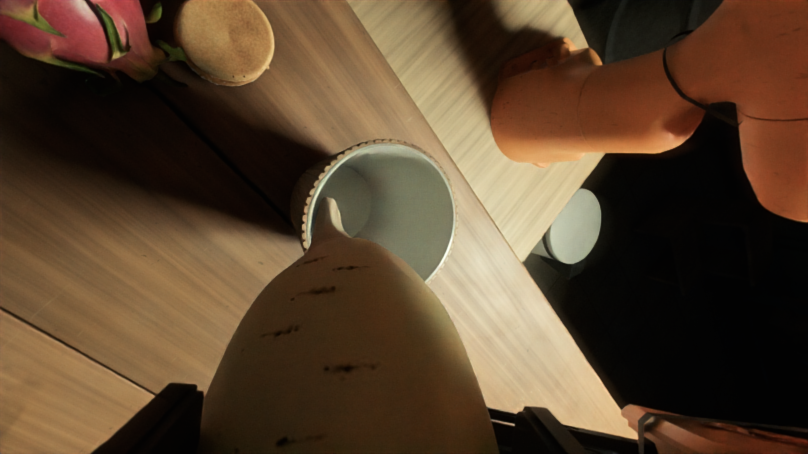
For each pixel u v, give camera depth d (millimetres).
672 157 2233
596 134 444
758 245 1889
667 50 373
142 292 264
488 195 587
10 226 225
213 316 289
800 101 284
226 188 279
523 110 520
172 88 252
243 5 243
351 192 322
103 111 237
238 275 293
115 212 249
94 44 191
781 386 3264
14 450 244
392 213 306
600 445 171
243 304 298
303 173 284
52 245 236
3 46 212
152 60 223
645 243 2246
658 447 159
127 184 250
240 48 246
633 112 395
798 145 301
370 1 449
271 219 298
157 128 252
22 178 225
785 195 333
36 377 243
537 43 585
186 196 267
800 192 321
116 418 268
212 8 235
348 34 303
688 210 2075
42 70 221
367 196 330
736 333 3148
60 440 255
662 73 363
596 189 1938
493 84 557
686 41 349
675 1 1211
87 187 240
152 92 248
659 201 2244
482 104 553
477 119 553
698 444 120
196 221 273
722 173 2566
